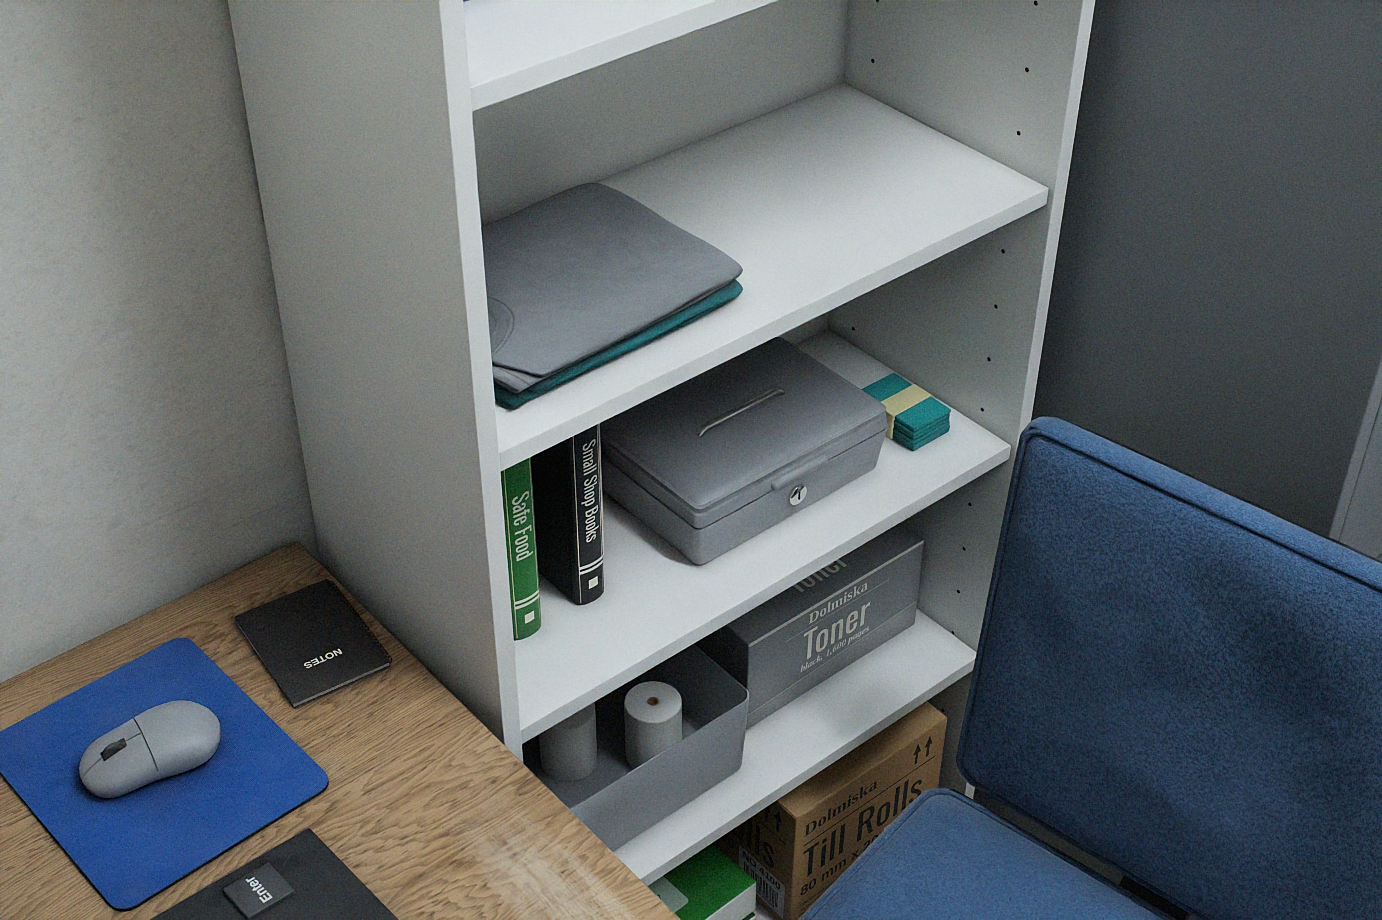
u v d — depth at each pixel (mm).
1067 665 1626
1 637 1527
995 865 1718
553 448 1575
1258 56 1503
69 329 1423
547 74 1206
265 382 1578
